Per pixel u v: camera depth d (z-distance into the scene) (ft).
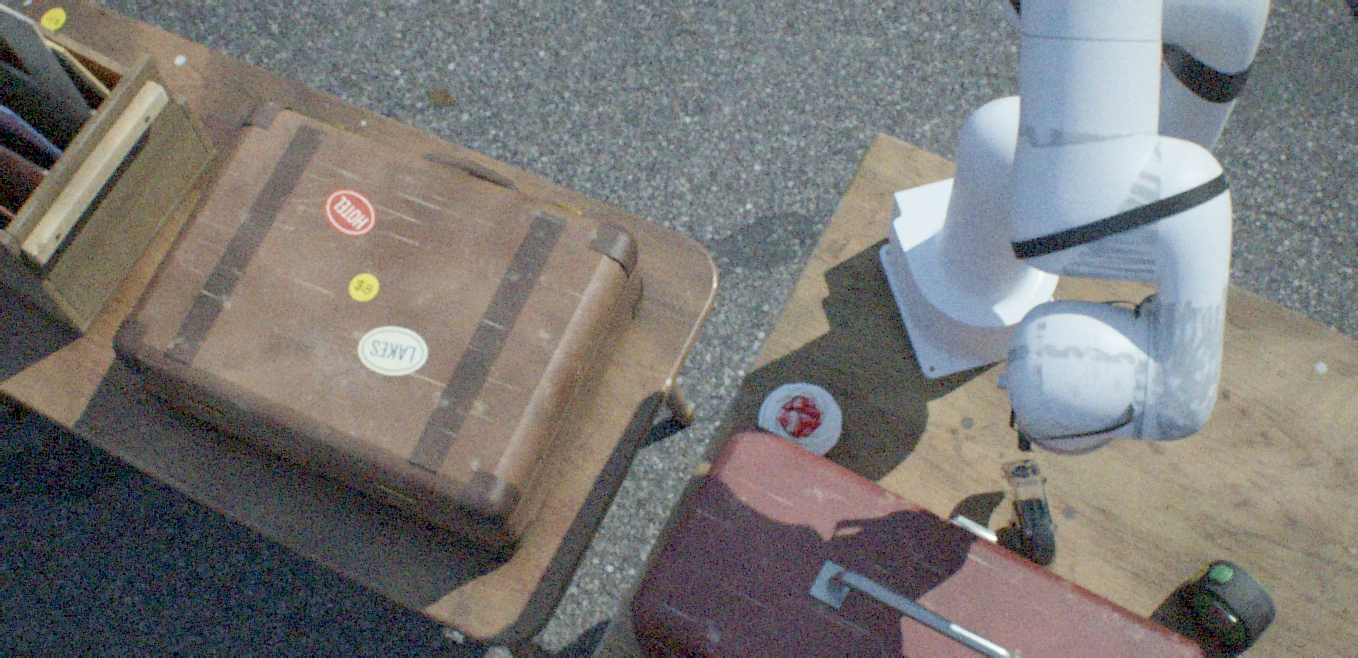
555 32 7.749
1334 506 3.960
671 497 6.669
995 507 4.025
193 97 5.926
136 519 6.748
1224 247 2.662
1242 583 3.671
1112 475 4.042
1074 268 2.744
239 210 5.129
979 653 3.265
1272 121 7.315
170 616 6.545
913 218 4.125
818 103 7.483
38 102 5.366
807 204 7.247
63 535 6.730
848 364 4.223
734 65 7.603
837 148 7.368
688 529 3.542
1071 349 2.735
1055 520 3.999
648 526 6.619
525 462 4.738
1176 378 2.695
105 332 5.501
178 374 4.901
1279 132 7.287
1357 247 6.995
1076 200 2.672
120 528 6.733
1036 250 2.741
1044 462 4.070
